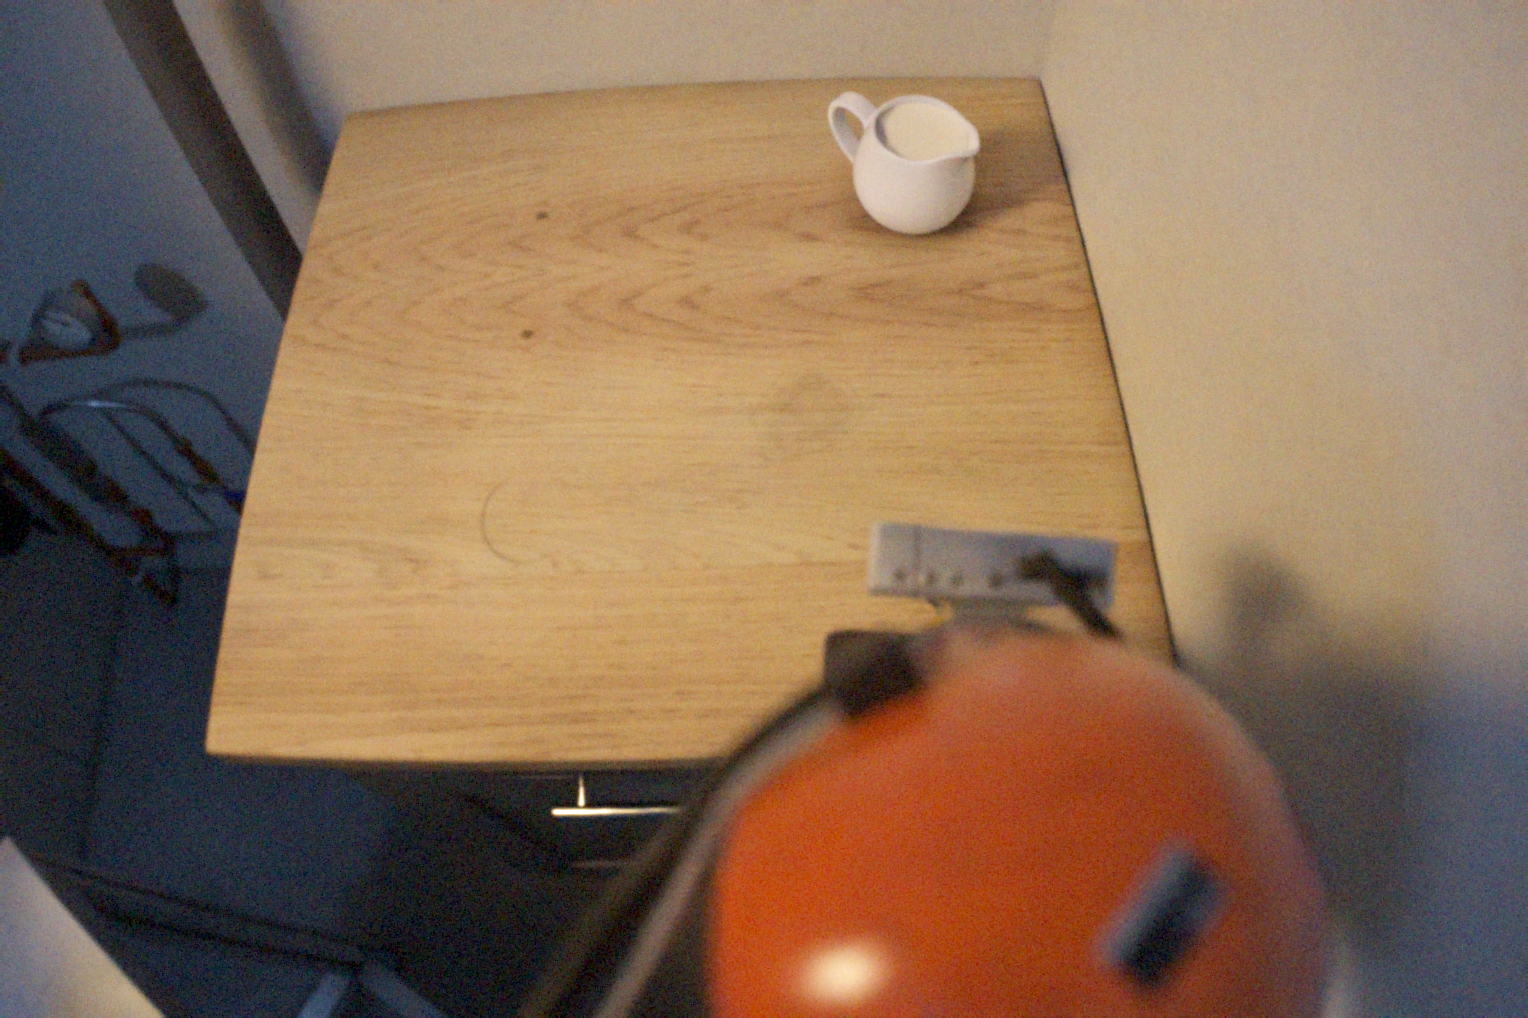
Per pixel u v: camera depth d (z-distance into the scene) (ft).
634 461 2.132
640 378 2.232
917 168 2.234
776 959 0.477
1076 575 1.179
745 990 0.483
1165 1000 0.425
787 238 2.438
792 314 2.330
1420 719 1.132
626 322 2.303
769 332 2.303
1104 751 0.499
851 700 0.609
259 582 1.953
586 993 4.150
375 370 2.218
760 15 2.537
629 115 2.630
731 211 2.474
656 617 1.969
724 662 1.931
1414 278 1.131
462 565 2.000
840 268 2.400
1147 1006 0.423
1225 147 1.648
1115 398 2.255
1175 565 1.979
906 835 0.486
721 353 2.271
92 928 1.819
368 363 2.226
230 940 2.779
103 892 2.093
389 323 2.282
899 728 0.572
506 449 2.133
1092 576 1.178
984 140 2.630
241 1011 3.933
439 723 1.840
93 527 4.638
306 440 2.122
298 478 2.076
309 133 2.683
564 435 2.156
